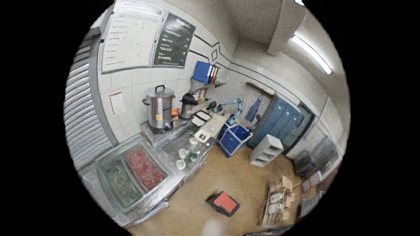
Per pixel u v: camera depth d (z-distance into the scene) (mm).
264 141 1650
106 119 342
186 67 1018
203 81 1151
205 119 1702
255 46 1742
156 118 653
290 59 1284
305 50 507
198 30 754
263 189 1092
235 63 2267
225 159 1811
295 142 1841
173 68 851
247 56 2003
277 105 1578
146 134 670
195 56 1031
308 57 578
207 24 780
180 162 672
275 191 805
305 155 1276
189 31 662
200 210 694
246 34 1530
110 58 214
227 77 2558
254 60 1946
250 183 1276
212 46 1192
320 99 887
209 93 2113
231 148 1728
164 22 381
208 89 1949
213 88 2176
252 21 847
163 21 367
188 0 305
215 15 725
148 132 699
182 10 391
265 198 842
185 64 947
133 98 588
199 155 840
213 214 643
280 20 305
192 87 1310
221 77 2280
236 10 684
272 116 1719
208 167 1534
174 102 1172
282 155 2209
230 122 1969
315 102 1077
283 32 498
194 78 1207
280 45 905
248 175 1474
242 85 2406
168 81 892
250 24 988
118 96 430
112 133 410
